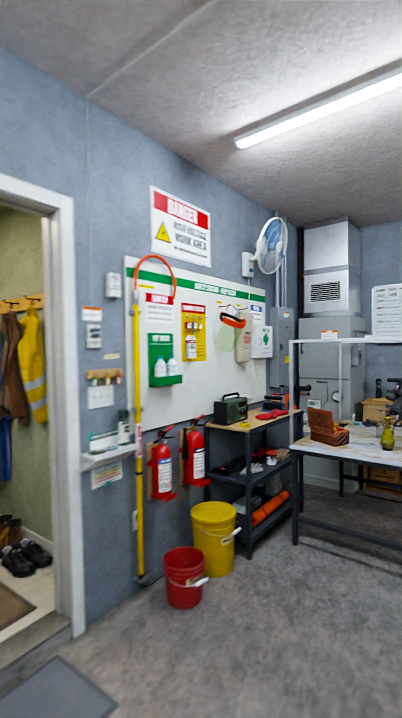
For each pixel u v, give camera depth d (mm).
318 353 3789
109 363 2023
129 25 1471
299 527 2965
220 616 1995
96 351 1954
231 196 2972
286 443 3855
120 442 2020
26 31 1491
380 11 1427
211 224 2760
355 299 3867
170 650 1775
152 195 2265
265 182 2890
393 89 1863
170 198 2394
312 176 2800
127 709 1487
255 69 1714
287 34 1525
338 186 2983
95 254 1942
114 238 2041
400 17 1454
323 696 1530
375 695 1531
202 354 2655
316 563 2469
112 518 2051
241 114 2043
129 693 1557
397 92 1885
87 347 1904
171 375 2302
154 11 1412
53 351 1832
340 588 2210
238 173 2734
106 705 1497
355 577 2313
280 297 3704
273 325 3478
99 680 1620
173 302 2406
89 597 1936
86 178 1894
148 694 1551
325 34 1528
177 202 2449
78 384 1870
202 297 2652
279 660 1709
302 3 1388
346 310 3667
